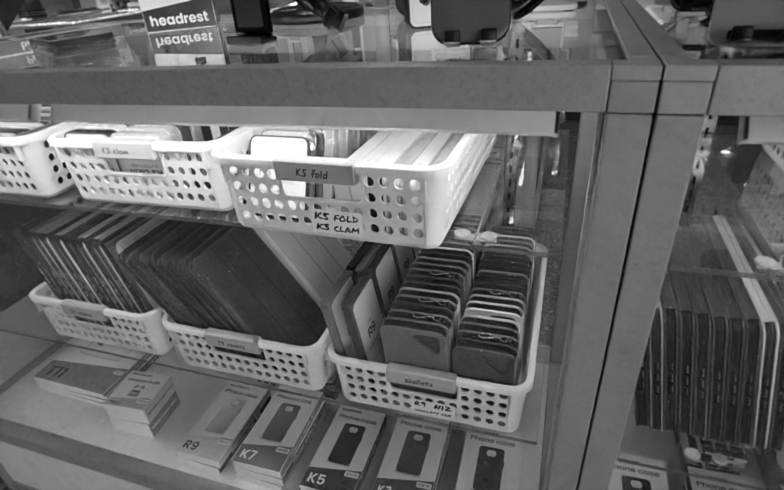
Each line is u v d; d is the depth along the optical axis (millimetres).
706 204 2167
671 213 364
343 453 862
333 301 630
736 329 504
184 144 555
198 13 752
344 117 431
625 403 467
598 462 517
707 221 674
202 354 746
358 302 632
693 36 704
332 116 435
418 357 600
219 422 939
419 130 416
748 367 522
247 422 942
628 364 443
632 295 408
